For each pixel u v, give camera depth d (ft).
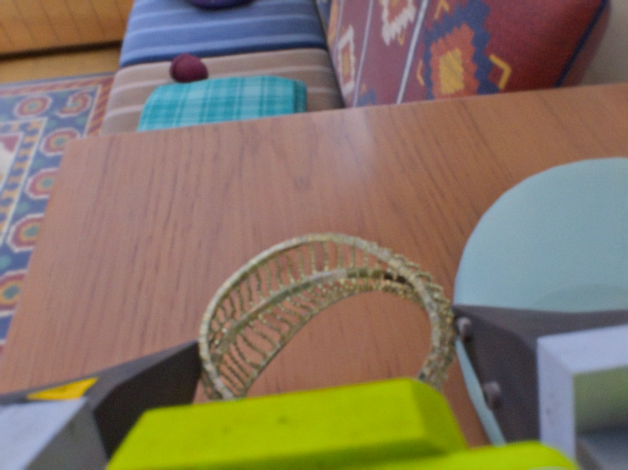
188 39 3.696
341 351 0.609
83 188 0.807
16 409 0.248
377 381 0.583
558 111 0.921
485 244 0.653
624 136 0.871
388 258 0.398
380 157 0.843
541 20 1.064
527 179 0.743
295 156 0.849
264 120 0.917
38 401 0.269
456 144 0.862
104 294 0.670
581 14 1.005
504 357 0.294
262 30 3.746
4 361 0.608
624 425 0.207
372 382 0.582
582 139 0.867
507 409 0.303
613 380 0.202
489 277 0.612
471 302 0.597
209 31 3.747
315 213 0.761
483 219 0.694
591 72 1.502
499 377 0.311
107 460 0.259
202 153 0.859
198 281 0.682
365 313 0.644
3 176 4.638
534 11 1.076
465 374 0.569
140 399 0.308
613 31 1.378
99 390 0.274
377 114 0.923
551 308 0.511
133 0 5.640
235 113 2.616
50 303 0.662
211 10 3.963
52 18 5.657
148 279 0.685
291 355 0.607
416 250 0.710
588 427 0.207
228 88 2.772
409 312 0.643
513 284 0.594
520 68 1.151
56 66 5.956
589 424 0.207
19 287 3.792
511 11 1.130
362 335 0.623
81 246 0.726
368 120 0.911
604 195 0.672
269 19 3.841
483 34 1.223
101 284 0.681
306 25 3.805
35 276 0.692
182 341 0.622
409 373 0.588
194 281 0.682
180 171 0.829
